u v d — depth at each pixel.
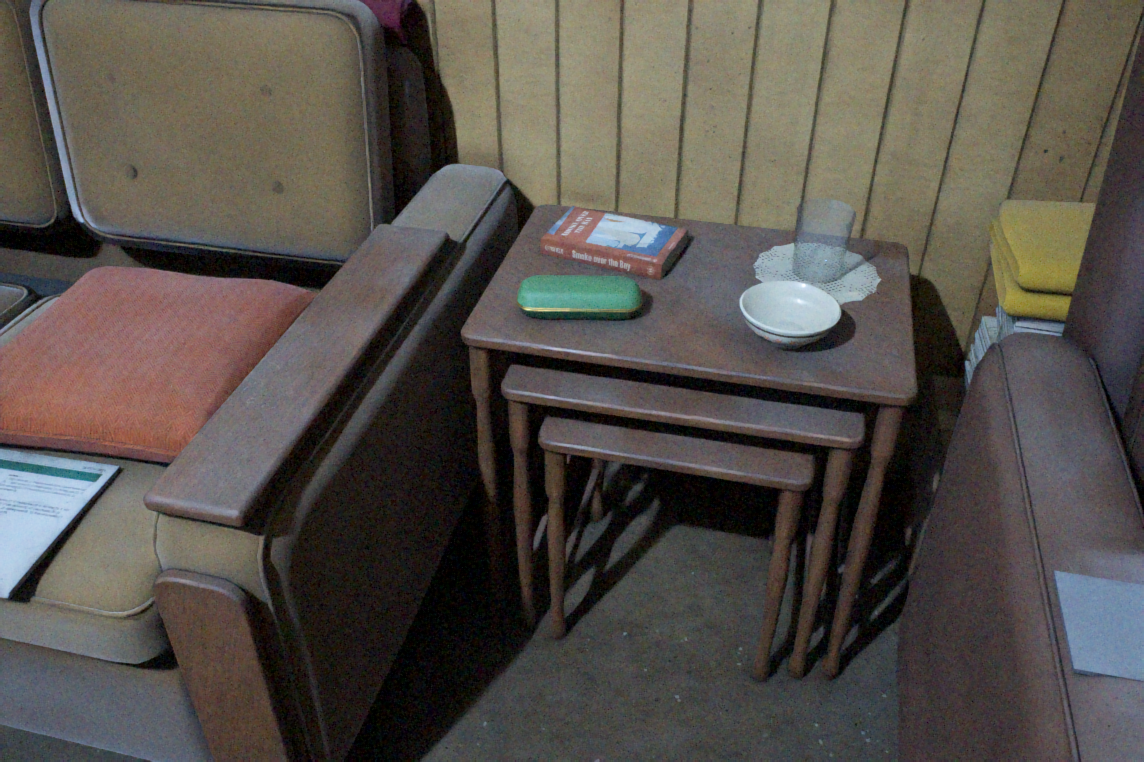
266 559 0.941
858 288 1.303
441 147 1.628
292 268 1.637
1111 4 1.277
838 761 1.332
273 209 1.452
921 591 1.226
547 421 1.286
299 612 1.007
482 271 1.429
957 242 1.511
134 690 1.123
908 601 1.307
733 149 1.511
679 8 1.409
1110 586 0.793
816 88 1.428
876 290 1.302
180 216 1.500
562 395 1.223
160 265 1.704
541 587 1.581
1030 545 0.863
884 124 1.439
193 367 1.183
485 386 1.268
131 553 1.079
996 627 0.869
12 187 1.548
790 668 1.429
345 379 1.072
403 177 1.510
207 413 1.140
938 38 1.350
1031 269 1.237
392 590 1.248
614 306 1.221
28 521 1.094
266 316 1.297
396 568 1.254
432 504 1.380
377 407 1.121
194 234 1.518
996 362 1.089
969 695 0.952
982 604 0.926
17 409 1.154
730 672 1.449
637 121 1.521
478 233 1.426
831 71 1.409
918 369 1.654
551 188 1.623
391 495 1.191
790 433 1.169
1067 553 0.827
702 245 1.402
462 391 1.430
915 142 1.439
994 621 0.877
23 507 1.113
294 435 0.984
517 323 1.237
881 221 1.520
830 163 1.487
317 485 1.006
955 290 1.557
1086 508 0.866
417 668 1.454
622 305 1.221
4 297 1.523
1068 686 0.734
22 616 1.044
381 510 1.162
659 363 1.170
